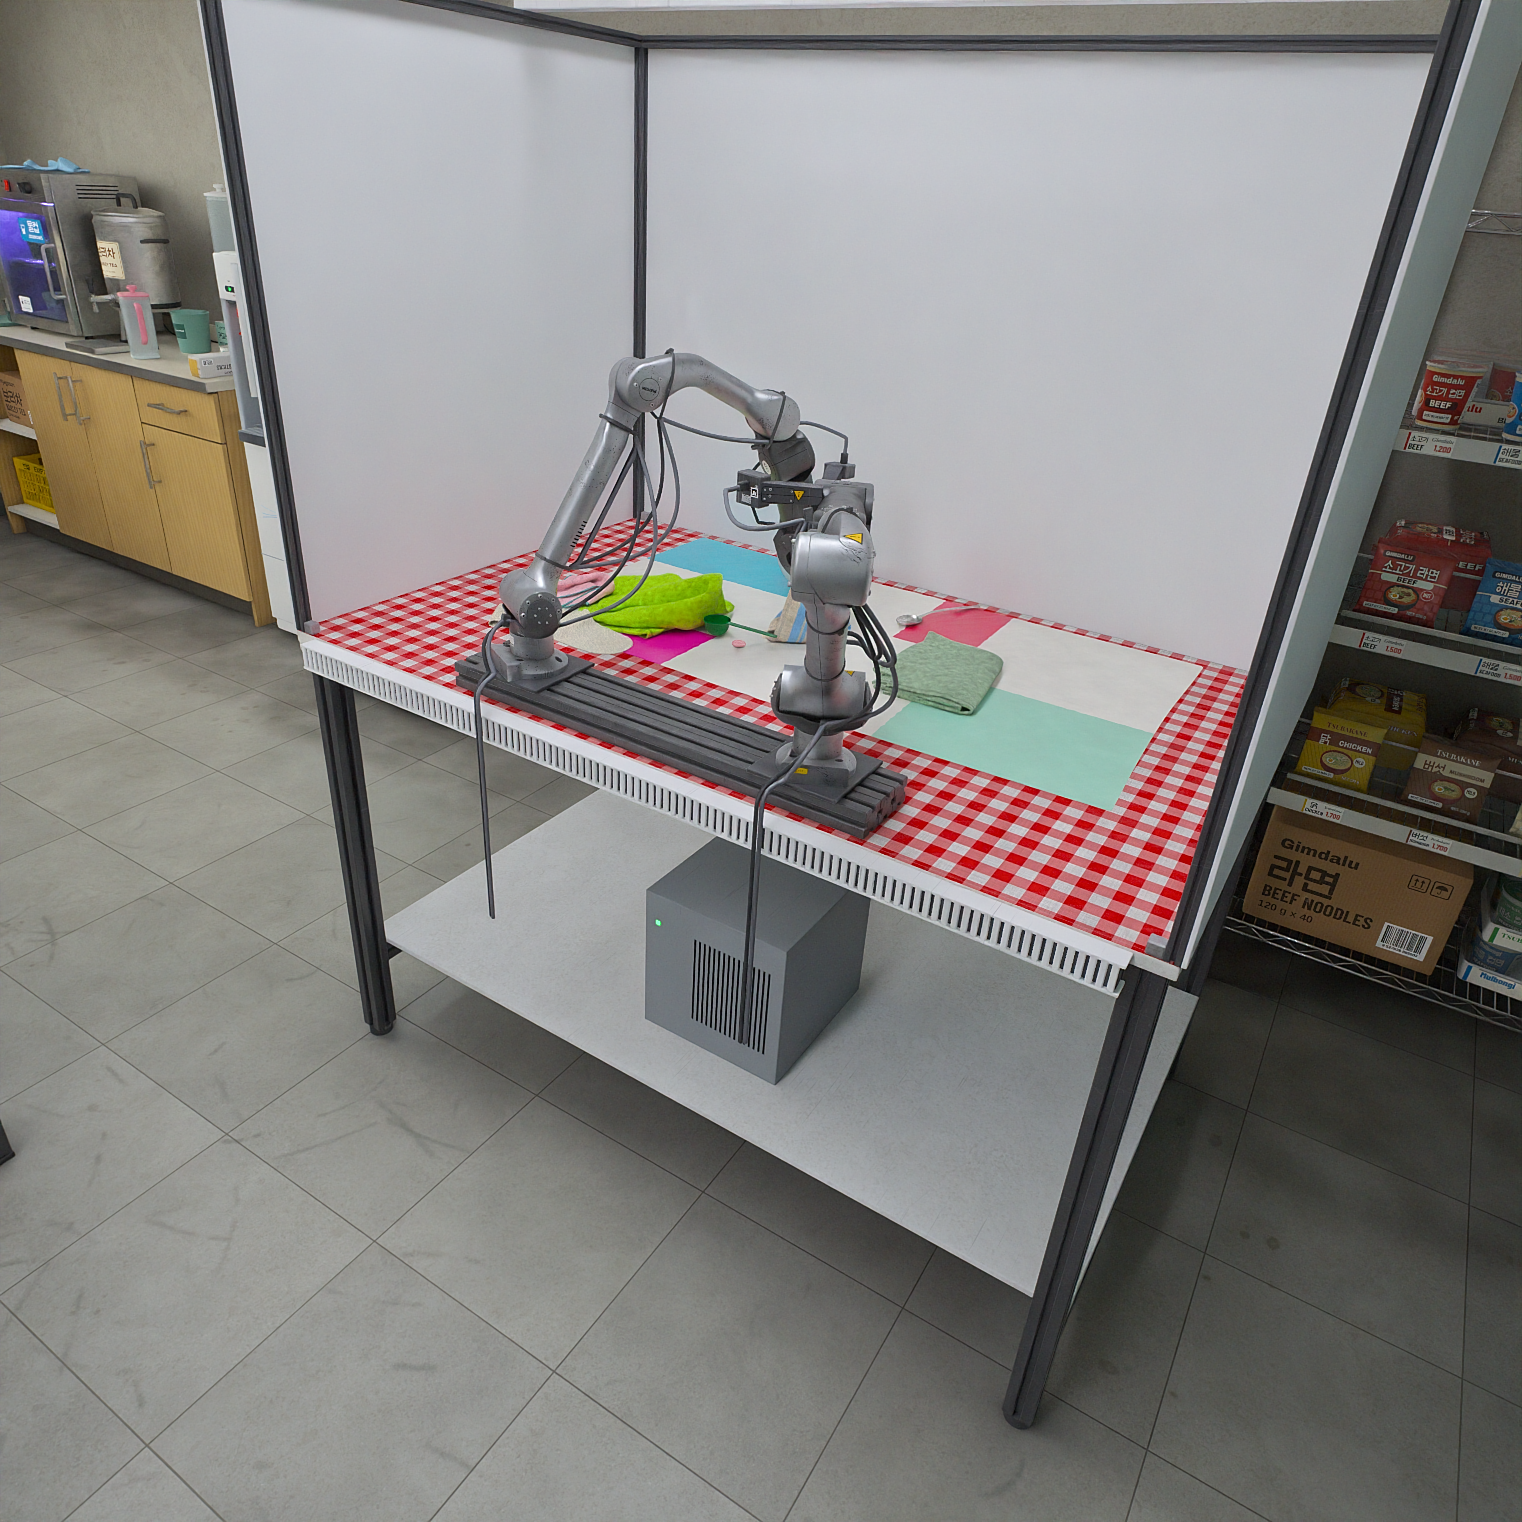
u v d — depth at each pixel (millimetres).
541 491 2235
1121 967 1168
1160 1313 1791
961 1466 1558
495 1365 1648
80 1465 1490
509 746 1591
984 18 2471
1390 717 2366
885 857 1327
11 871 2663
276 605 3948
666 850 2496
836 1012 2034
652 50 2086
